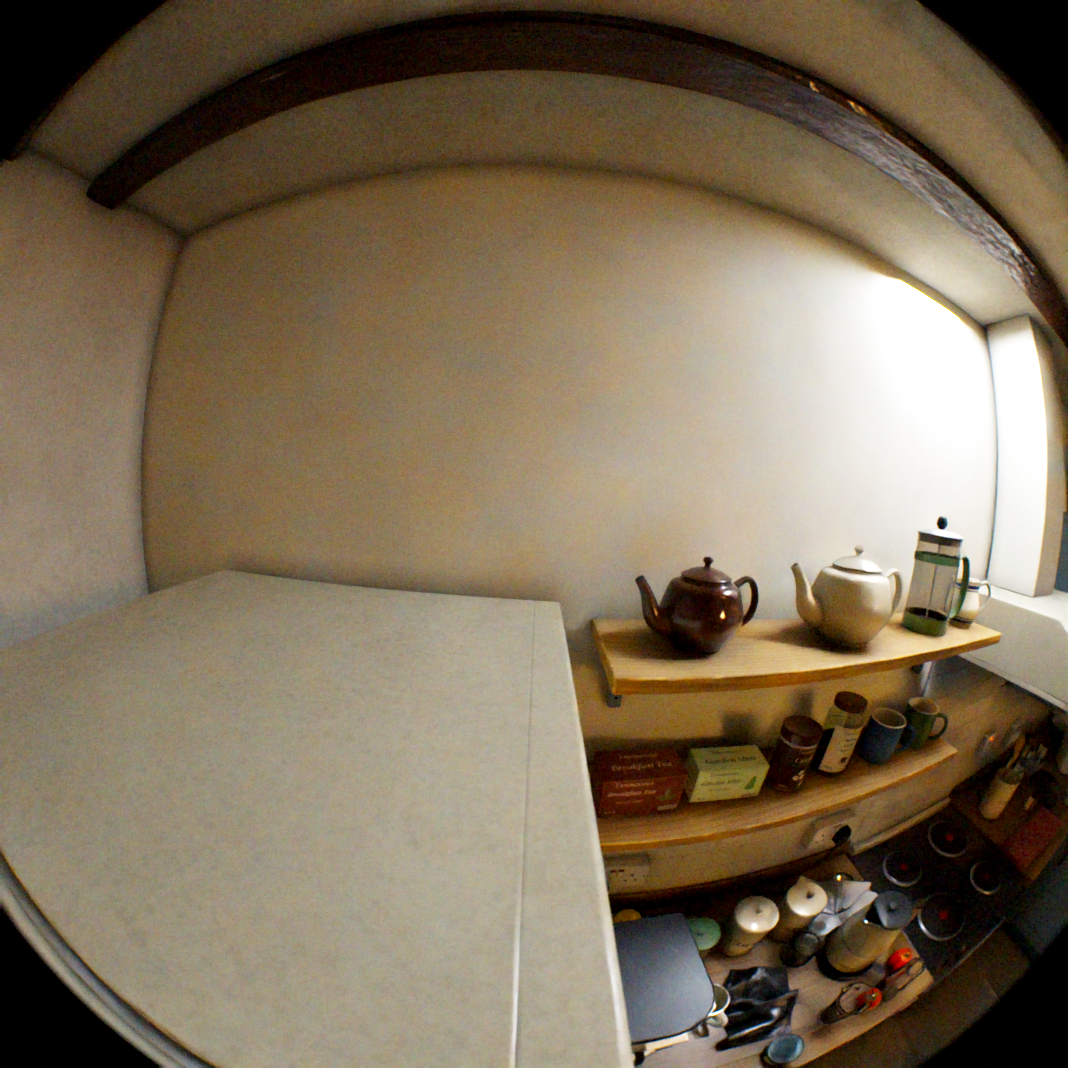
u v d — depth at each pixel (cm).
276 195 47.5
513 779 20.2
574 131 40.5
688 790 52.7
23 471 24.8
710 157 41.4
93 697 15.4
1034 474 42.6
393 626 42.6
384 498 57.6
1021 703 67.5
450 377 55.2
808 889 52.3
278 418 55.7
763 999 32.0
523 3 15.1
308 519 57.9
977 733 67.2
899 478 57.1
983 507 57.8
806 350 54.3
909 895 43.0
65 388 31.6
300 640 35.3
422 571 59.0
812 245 51.2
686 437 56.5
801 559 59.1
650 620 47.0
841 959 32.0
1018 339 39.4
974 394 54.1
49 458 30.9
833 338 53.8
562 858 14.5
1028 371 39.0
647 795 49.2
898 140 18.4
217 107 18.0
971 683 63.7
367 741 22.0
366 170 47.2
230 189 40.4
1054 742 55.7
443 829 15.7
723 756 53.4
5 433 19.2
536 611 52.1
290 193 48.3
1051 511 39.6
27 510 26.6
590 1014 6.3
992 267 30.6
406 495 57.5
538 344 54.7
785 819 43.9
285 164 39.5
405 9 13.8
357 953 7.8
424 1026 5.2
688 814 48.5
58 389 29.9
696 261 52.5
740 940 47.1
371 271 52.6
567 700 29.9
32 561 27.9
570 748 23.6
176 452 56.0
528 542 58.5
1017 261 21.7
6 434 19.5
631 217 51.4
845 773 50.8
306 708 24.2
